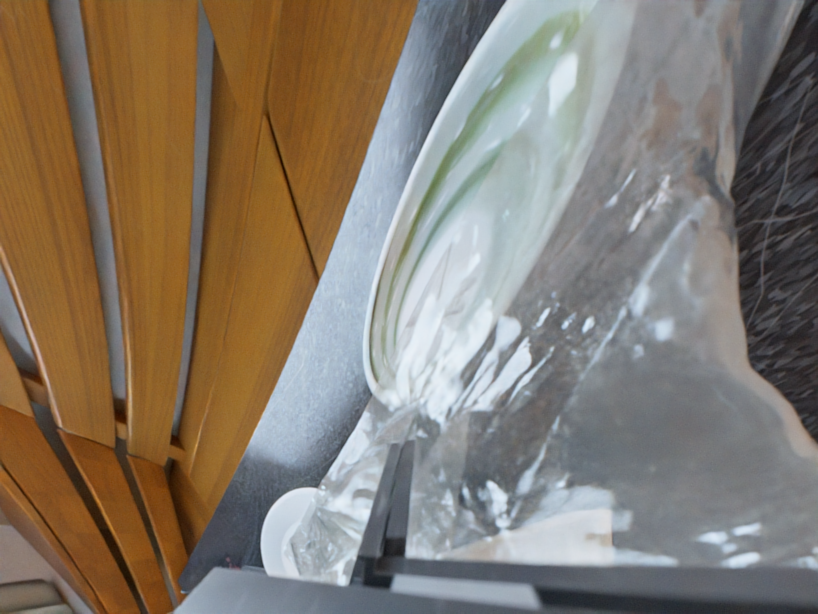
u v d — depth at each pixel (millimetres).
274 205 369
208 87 379
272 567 313
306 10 313
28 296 386
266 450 251
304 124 333
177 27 313
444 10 128
